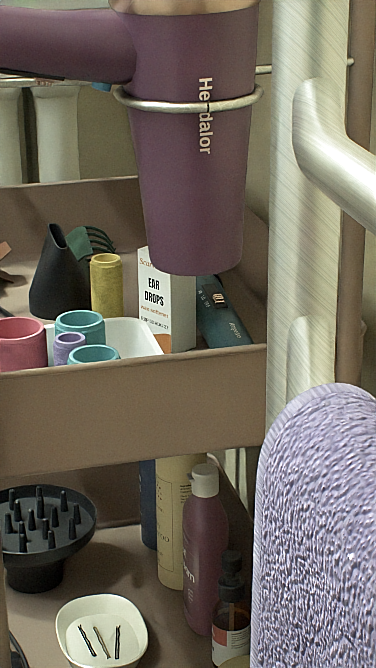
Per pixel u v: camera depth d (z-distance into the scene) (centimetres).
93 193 122.7
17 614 122.6
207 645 117.7
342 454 38.4
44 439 82.7
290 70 47.7
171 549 124.1
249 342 96.1
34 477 133.3
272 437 42.0
